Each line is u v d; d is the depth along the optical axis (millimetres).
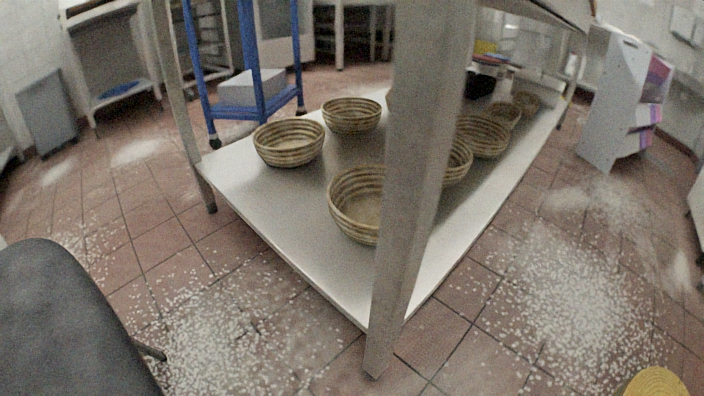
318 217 668
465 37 162
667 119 1804
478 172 822
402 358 619
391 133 216
